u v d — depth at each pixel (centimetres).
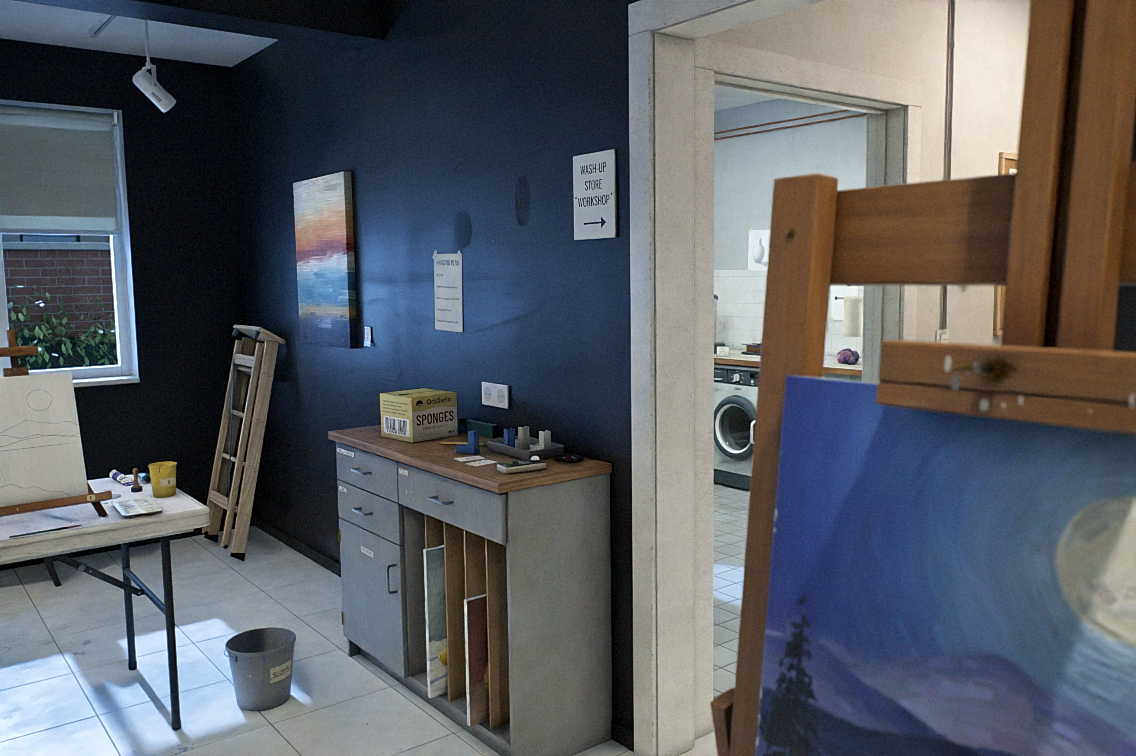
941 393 60.7
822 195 76.9
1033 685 59.7
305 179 457.8
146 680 343.0
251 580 455.2
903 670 67.0
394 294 391.9
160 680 342.8
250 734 301.2
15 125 477.0
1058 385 54.9
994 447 62.3
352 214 417.7
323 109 434.7
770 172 661.0
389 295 395.6
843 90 315.2
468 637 281.1
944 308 364.9
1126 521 55.7
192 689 335.2
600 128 278.1
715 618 396.3
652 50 257.4
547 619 274.6
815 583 73.3
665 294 266.4
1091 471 57.4
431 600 300.9
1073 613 57.9
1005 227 66.8
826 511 72.7
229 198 534.8
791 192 78.7
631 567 282.1
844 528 71.3
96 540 279.7
